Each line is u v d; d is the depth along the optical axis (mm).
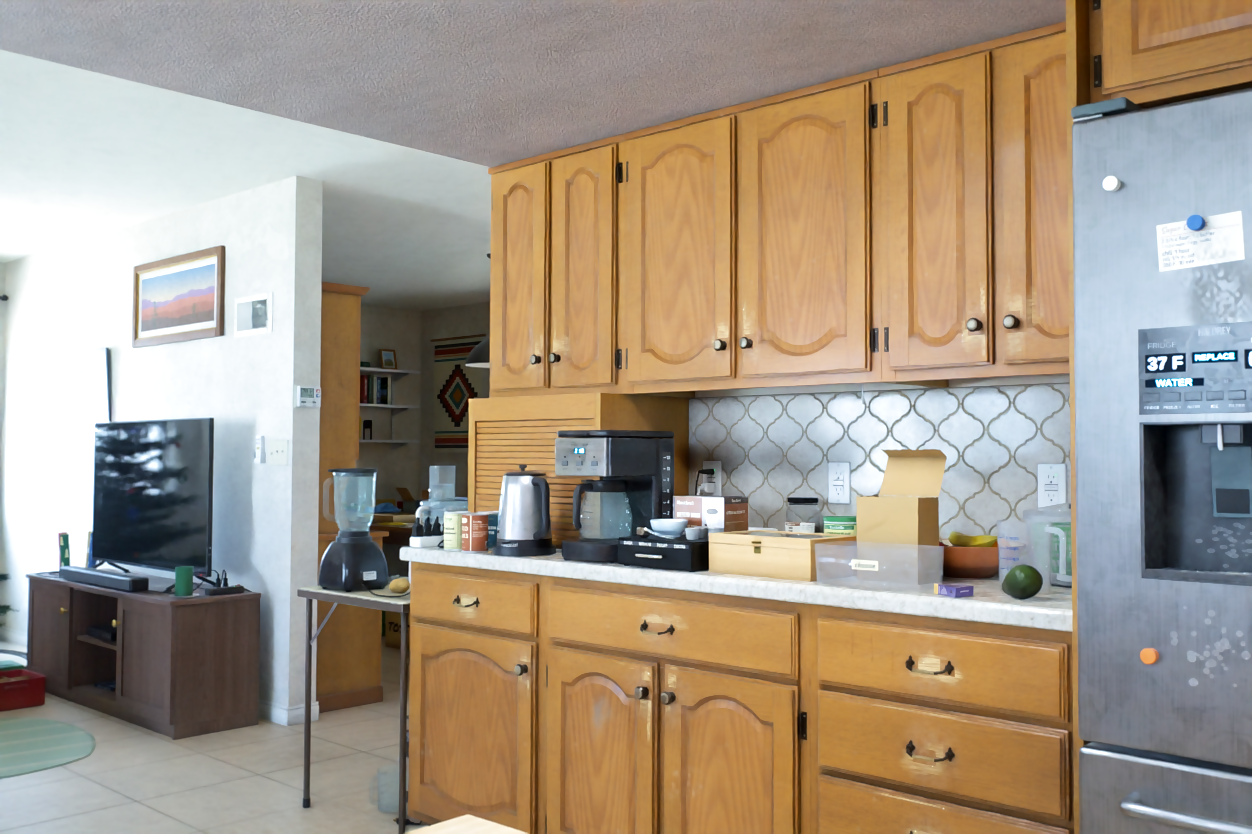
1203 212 1806
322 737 4882
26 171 5126
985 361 2578
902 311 2722
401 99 3068
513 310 3666
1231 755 1756
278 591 5178
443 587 3373
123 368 6333
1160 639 1830
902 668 2354
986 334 2578
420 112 3184
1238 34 1970
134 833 3641
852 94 2834
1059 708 2134
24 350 7321
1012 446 2861
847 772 2445
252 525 5349
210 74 2871
